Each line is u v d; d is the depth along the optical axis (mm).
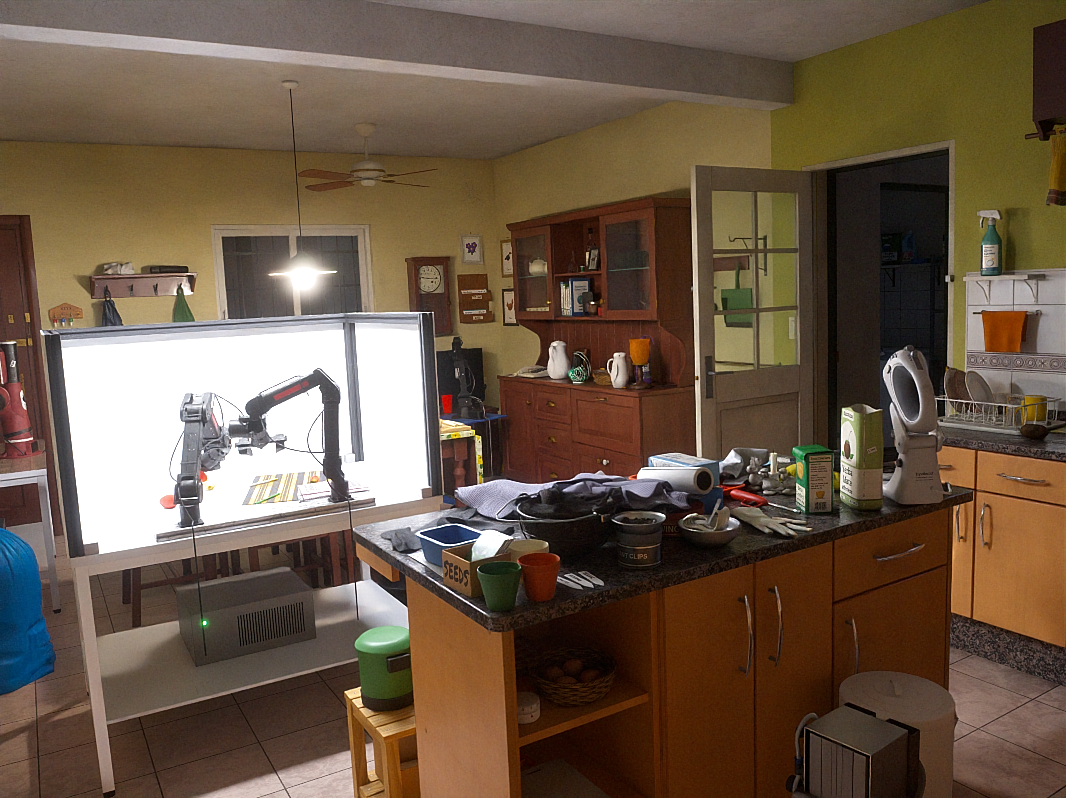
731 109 4701
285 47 3009
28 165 5349
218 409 3427
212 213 5951
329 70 4073
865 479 2046
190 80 4118
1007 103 3395
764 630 1897
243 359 3461
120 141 5505
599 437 5326
